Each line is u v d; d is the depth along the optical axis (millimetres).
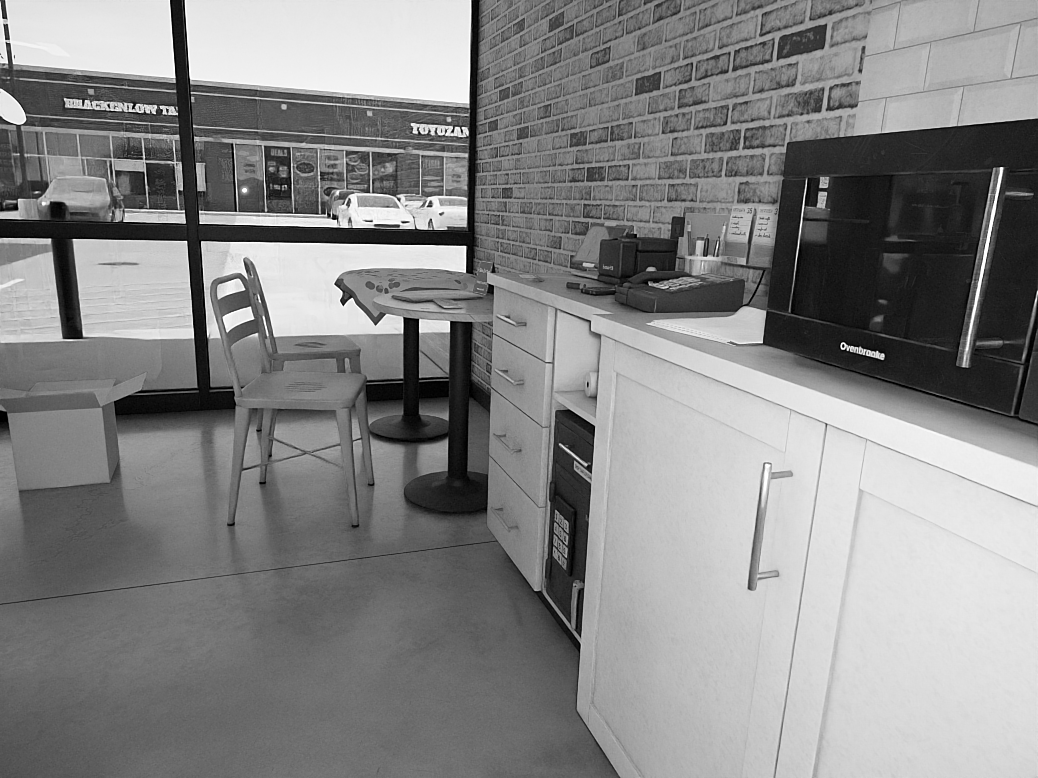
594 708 1404
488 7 3651
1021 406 639
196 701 1617
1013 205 637
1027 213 626
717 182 1964
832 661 807
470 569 2245
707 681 1044
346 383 2636
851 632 783
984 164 660
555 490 1803
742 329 1132
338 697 1648
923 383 731
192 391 3748
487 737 1542
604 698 1368
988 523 622
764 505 841
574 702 1662
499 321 2088
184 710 1587
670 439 1105
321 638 1865
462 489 2754
